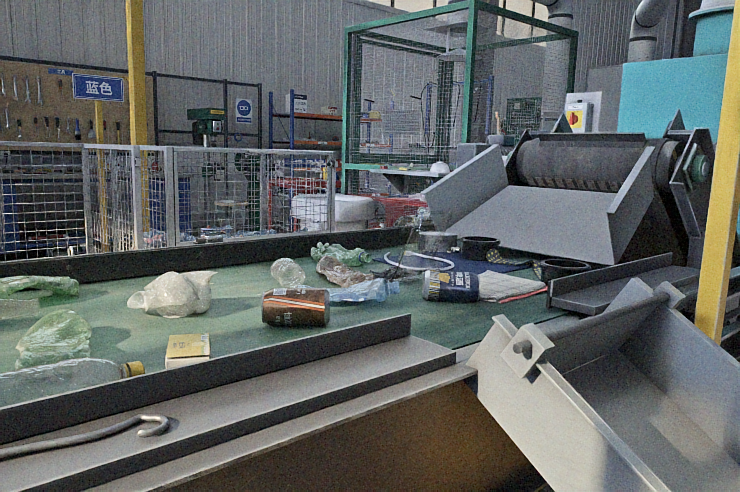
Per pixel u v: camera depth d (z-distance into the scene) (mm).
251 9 7489
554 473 714
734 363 901
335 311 1098
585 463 681
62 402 554
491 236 1791
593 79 13102
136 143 4656
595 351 932
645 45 4580
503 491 942
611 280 1304
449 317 1081
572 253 1573
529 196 1929
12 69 5684
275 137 7996
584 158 1879
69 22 6126
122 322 991
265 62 7733
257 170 7284
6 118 5677
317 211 3764
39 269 1189
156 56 6775
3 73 5640
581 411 659
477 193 1970
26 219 6110
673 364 966
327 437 668
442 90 4970
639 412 910
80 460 502
